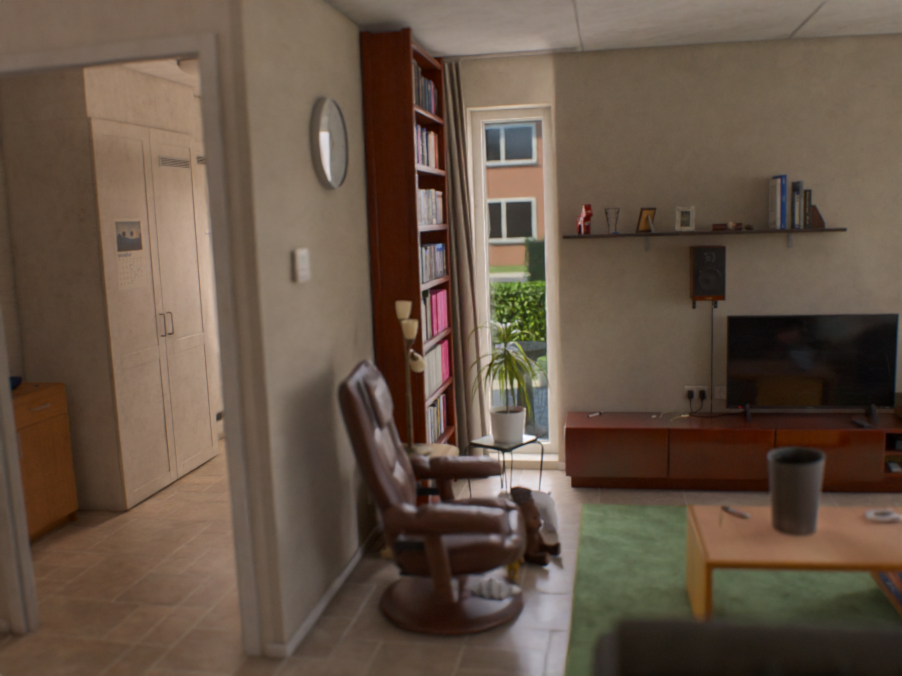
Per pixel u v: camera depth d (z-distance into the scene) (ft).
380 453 10.592
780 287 16.202
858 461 14.993
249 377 9.819
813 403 15.804
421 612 11.060
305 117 11.127
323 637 10.754
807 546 9.992
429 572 10.618
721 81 15.855
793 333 15.689
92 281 15.269
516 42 15.260
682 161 16.214
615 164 16.469
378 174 13.781
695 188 16.241
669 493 15.826
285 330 10.400
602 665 6.195
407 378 13.300
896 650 4.420
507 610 11.064
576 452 15.987
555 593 11.795
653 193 16.410
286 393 10.412
